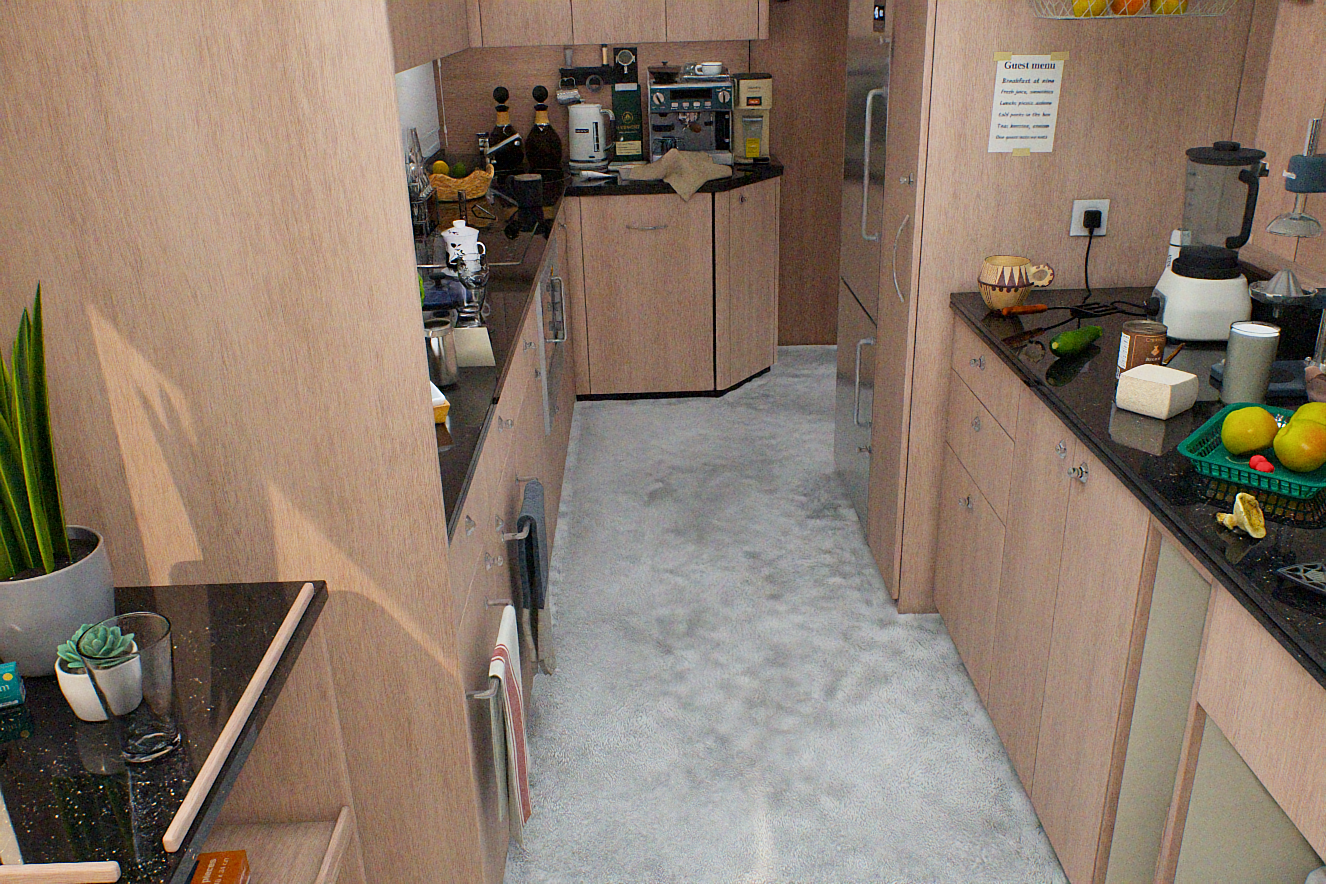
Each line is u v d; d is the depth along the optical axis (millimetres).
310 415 1459
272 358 1428
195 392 1443
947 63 2446
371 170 1340
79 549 1339
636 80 4701
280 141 1324
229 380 1438
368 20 1275
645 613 3039
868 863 2156
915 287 2642
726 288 4415
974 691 2663
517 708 1858
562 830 2263
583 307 4413
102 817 1075
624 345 4478
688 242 4322
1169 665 1745
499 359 2253
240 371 1433
